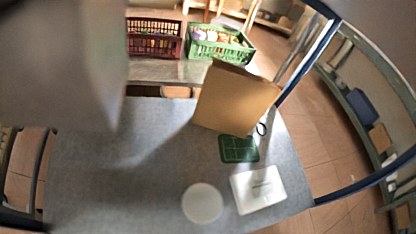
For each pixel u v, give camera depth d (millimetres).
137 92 897
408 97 534
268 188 503
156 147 541
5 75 78
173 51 879
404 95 577
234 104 515
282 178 586
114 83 215
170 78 746
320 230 617
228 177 540
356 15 185
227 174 546
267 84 463
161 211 416
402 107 824
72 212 318
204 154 574
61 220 284
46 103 143
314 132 1101
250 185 497
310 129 1108
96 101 166
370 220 673
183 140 587
